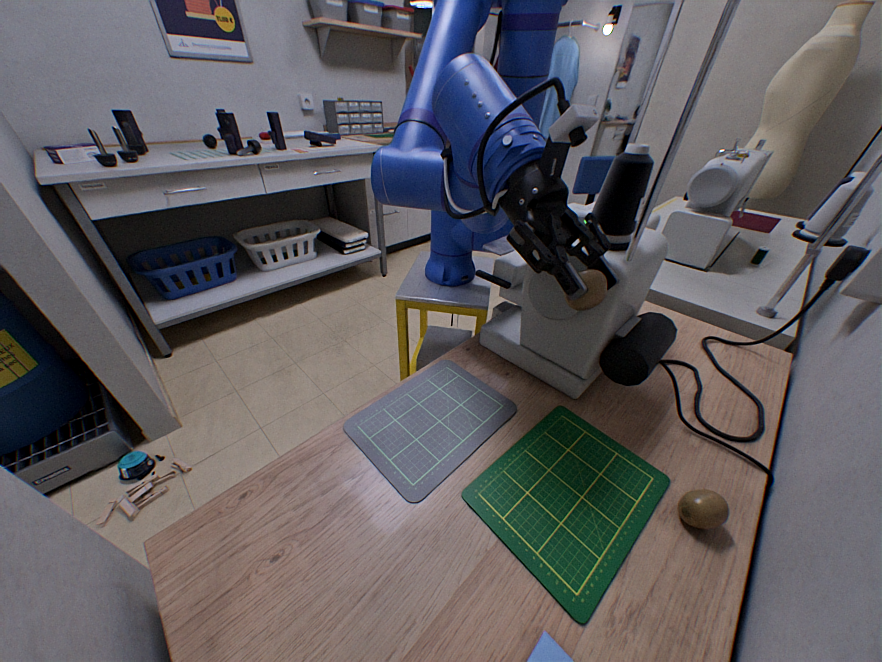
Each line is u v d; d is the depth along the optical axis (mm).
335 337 1929
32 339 1116
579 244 397
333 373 1684
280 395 1555
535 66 770
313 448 473
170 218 2095
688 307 812
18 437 1102
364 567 357
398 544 376
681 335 723
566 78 3067
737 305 796
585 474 448
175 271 1721
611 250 449
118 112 1510
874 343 444
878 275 484
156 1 1663
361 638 311
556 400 559
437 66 599
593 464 460
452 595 339
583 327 487
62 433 1202
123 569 376
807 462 421
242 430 1392
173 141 1899
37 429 1135
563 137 350
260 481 431
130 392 1201
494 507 409
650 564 366
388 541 378
